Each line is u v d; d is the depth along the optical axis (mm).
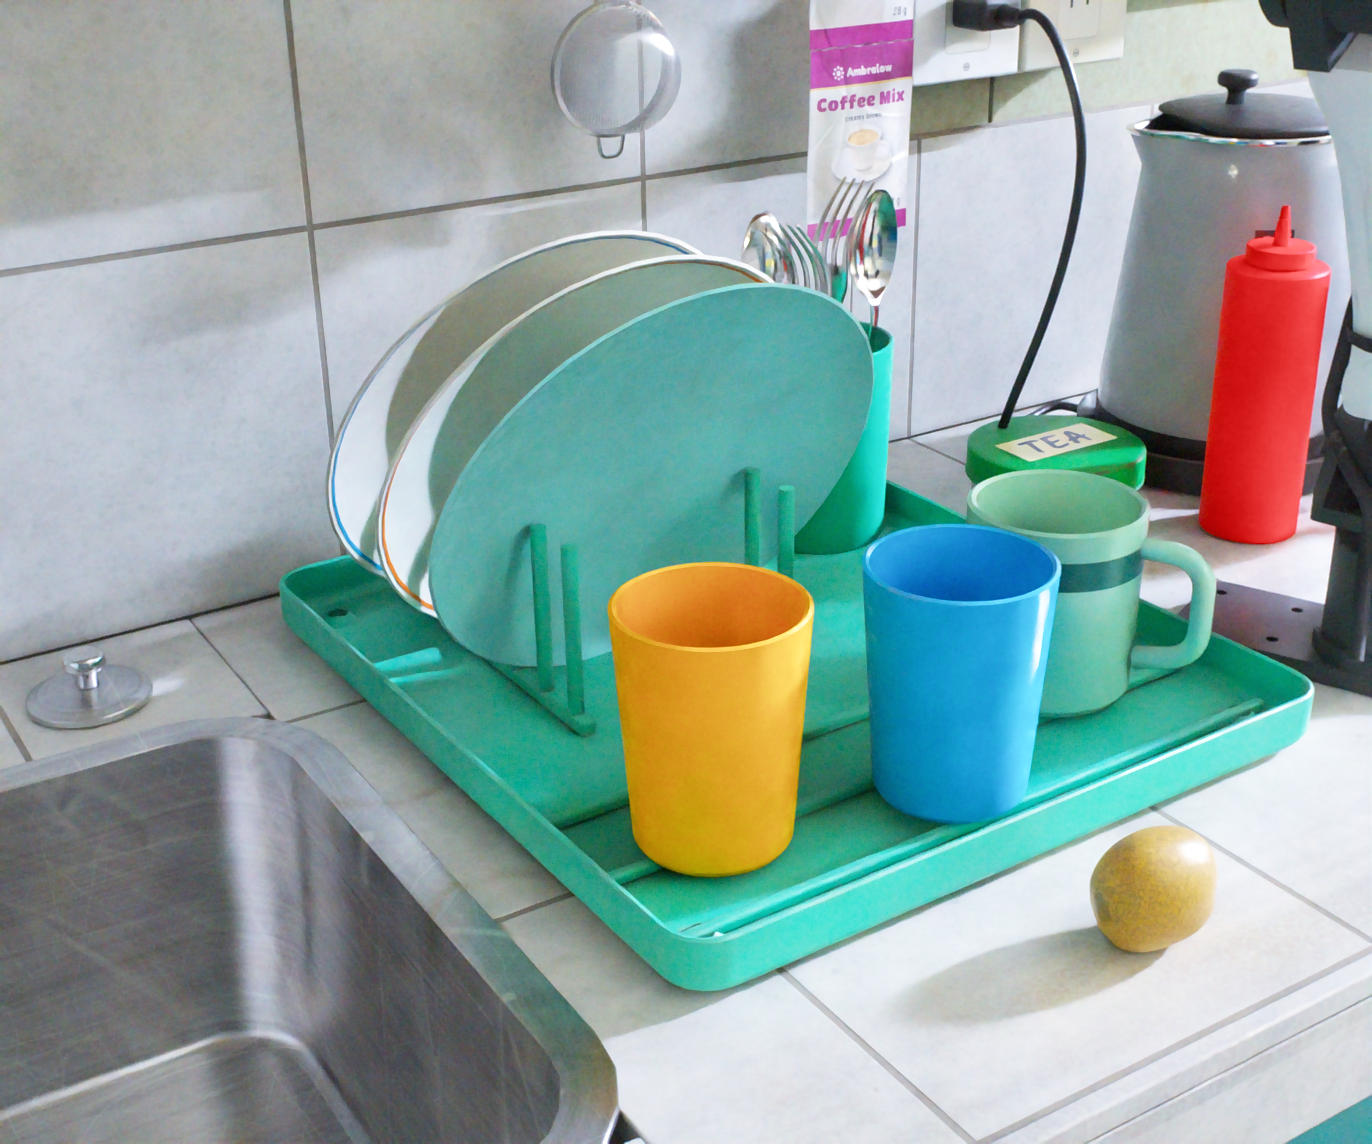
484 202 981
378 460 890
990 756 733
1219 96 1106
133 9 850
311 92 909
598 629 902
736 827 705
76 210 868
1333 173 1055
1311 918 709
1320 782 801
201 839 865
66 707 868
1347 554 864
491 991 676
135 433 921
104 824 839
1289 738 814
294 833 848
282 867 863
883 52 1024
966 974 680
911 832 755
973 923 709
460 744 784
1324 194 1056
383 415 868
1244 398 1007
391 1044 783
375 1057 804
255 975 891
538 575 831
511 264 825
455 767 791
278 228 924
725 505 900
